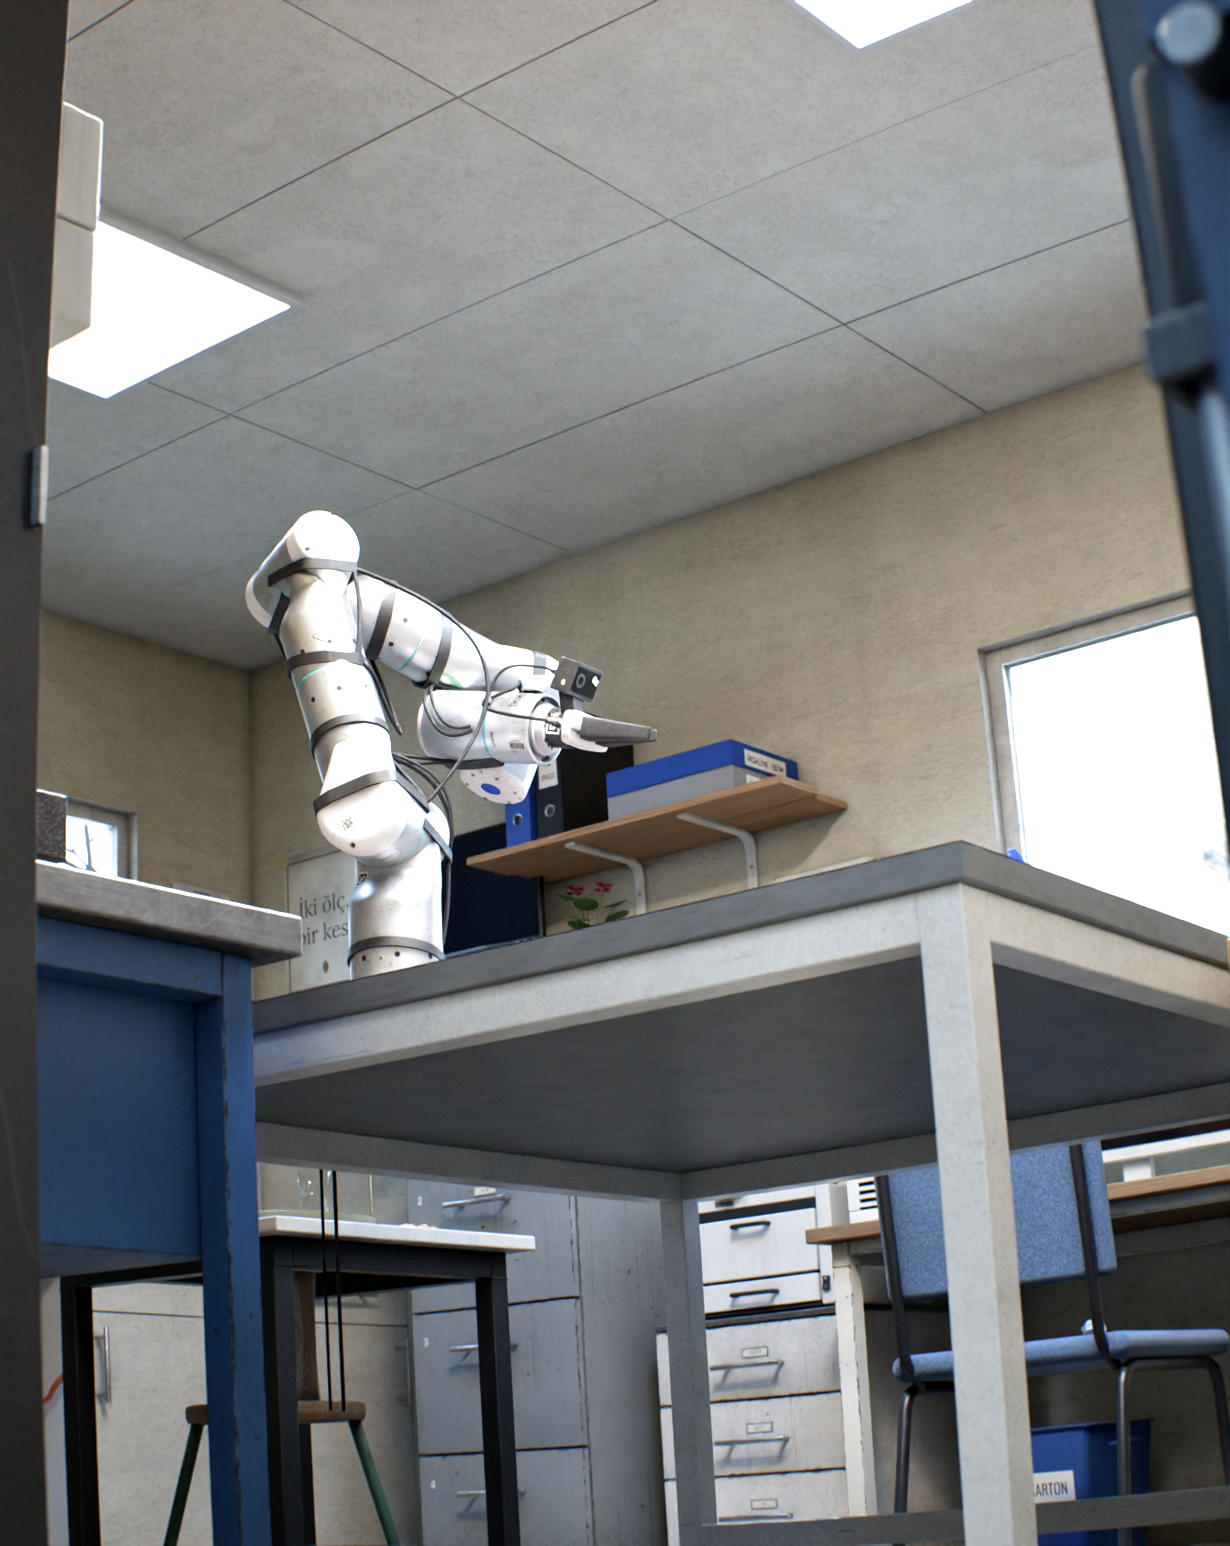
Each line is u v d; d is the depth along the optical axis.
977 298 4.878
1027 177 4.410
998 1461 1.868
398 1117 3.041
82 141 1.916
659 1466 4.961
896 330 5.005
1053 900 2.115
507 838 5.695
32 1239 1.542
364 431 5.349
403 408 5.248
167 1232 2.187
